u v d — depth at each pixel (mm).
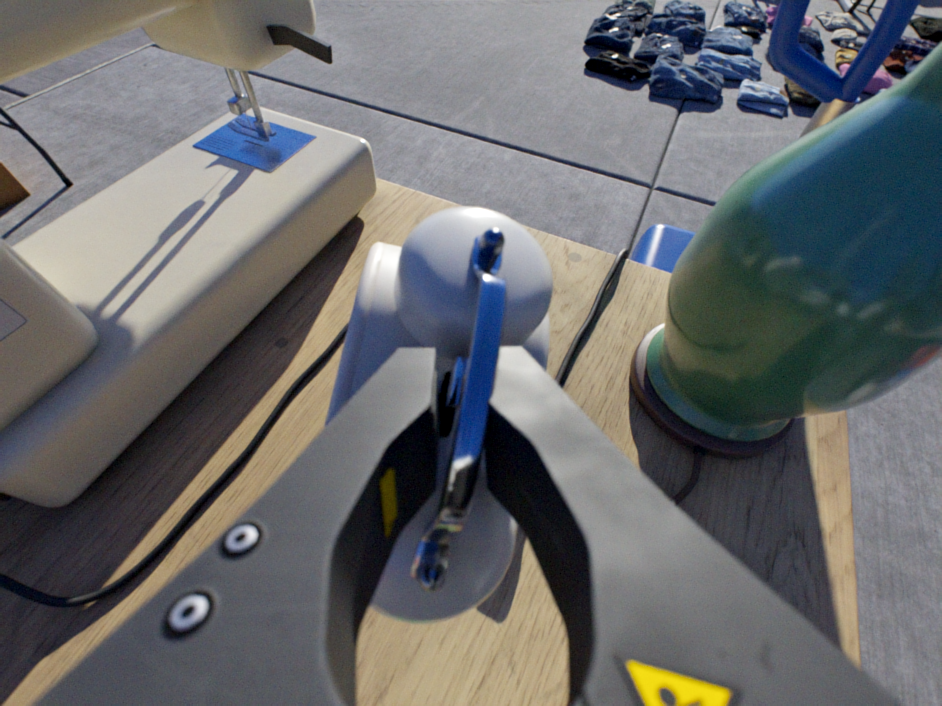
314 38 308
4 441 246
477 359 86
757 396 259
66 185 1842
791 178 213
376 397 85
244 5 298
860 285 195
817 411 254
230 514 301
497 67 2657
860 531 1147
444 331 108
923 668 979
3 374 236
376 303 125
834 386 231
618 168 2078
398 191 516
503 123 2279
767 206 219
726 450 326
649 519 62
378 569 78
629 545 58
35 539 287
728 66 2668
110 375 279
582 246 472
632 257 840
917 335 198
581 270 451
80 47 235
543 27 3047
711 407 311
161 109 2236
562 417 80
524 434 76
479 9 3201
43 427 255
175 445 327
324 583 54
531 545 85
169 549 287
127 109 2224
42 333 246
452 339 109
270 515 63
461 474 83
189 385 357
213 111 2243
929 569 1099
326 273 435
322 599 53
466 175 2000
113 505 301
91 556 283
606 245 1758
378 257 136
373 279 129
